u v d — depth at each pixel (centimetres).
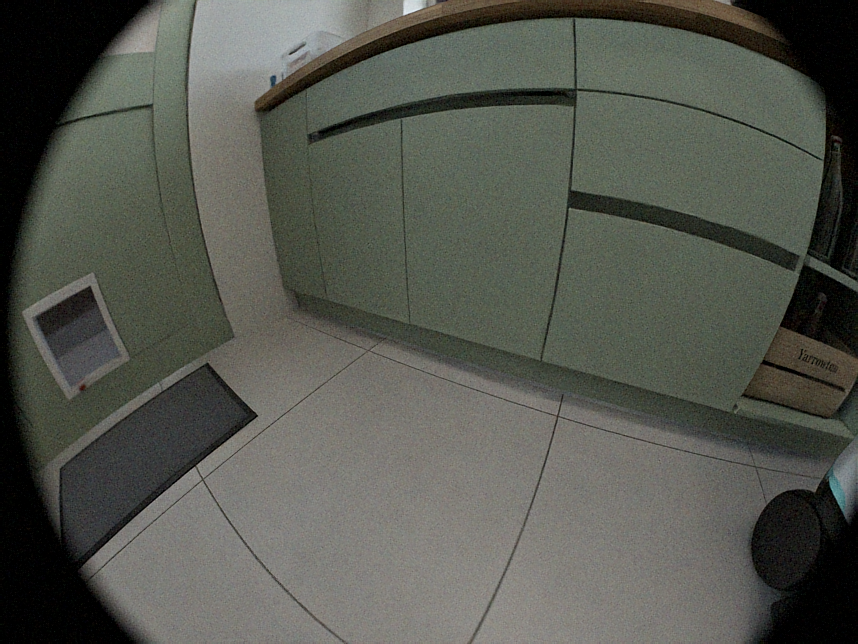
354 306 83.8
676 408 52.3
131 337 50.6
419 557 33.5
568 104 37.1
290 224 82.7
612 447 50.9
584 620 22.5
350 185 63.3
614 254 42.7
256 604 21.8
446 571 31.6
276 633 18.8
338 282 82.6
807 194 17.1
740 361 35.8
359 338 91.0
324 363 77.9
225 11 32.4
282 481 42.9
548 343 57.3
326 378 71.8
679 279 38.0
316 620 22.4
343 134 56.8
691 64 19.8
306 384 69.1
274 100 61.3
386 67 43.4
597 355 52.7
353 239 71.2
